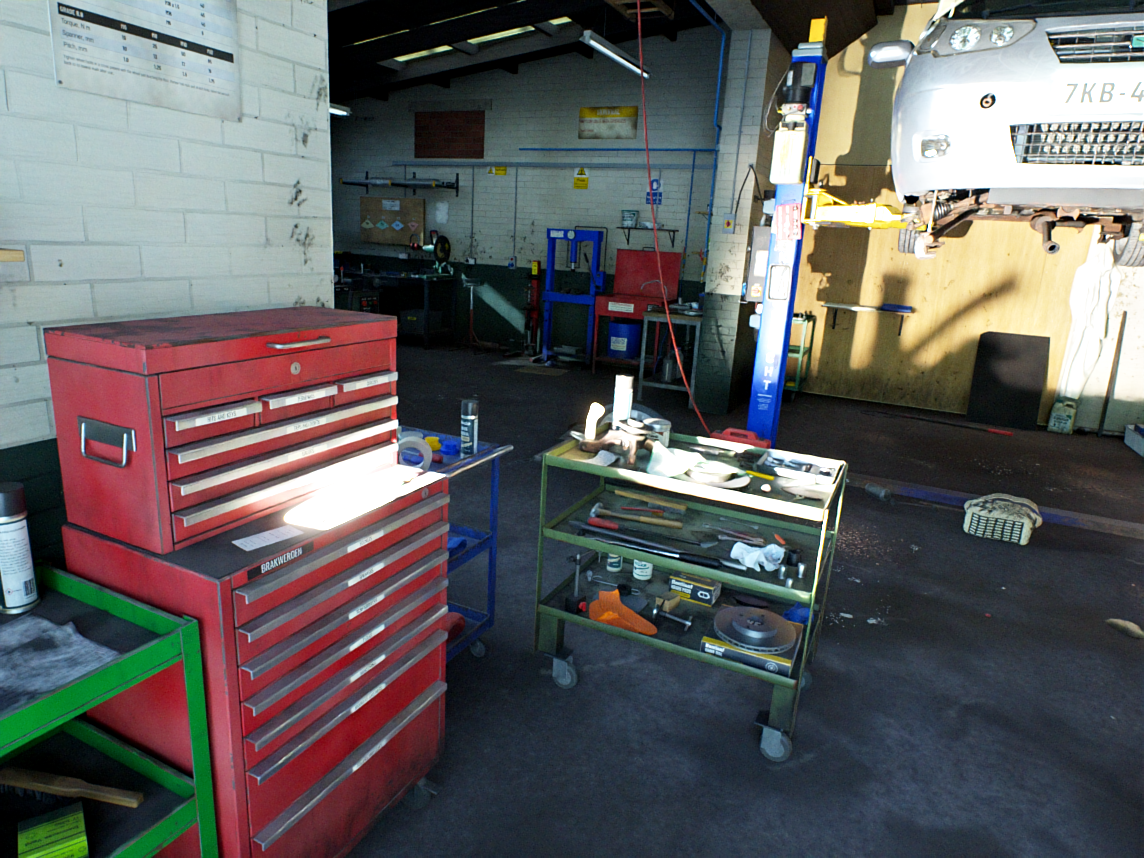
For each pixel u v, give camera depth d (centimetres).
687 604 264.8
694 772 224.0
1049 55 263.0
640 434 253.4
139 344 122.7
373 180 971.5
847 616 323.2
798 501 217.5
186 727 138.3
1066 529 444.9
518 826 199.9
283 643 140.4
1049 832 207.8
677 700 258.6
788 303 501.0
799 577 226.1
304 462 159.6
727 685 269.0
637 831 200.4
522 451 540.7
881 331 772.0
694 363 698.3
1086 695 274.9
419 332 962.3
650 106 831.9
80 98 140.2
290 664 143.8
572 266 879.5
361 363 170.8
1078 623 329.6
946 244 728.8
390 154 1001.4
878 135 737.0
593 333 887.3
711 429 634.9
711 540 250.3
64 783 134.4
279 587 134.0
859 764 231.4
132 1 145.5
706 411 696.2
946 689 274.0
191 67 158.9
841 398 798.1
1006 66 270.2
